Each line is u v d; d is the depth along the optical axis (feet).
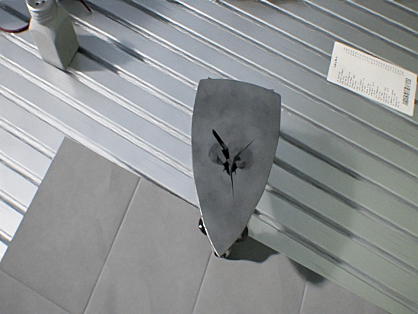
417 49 2.080
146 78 1.959
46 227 1.667
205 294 1.587
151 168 1.782
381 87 1.982
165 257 1.636
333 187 1.776
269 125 1.394
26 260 1.614
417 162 1.836
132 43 2.036
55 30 1.785
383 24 2.136
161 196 1.734
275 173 1.793
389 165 1.850
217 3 2.188
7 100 1.888
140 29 2.081
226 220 1.257
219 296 1.586
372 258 1.663
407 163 1.832
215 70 2.006
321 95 1.955
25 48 2.051
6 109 1.870
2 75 1.939
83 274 1.601
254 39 2.071
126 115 1.879
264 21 2.117
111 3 2.129
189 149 1.823
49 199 1.713
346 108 1.932
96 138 1.829
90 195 1.725
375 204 1.753
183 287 1.594
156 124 1.911
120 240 1.657
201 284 1.601
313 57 2.039
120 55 2.006
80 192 1.729
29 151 1.794
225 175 1.319
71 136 1.873
